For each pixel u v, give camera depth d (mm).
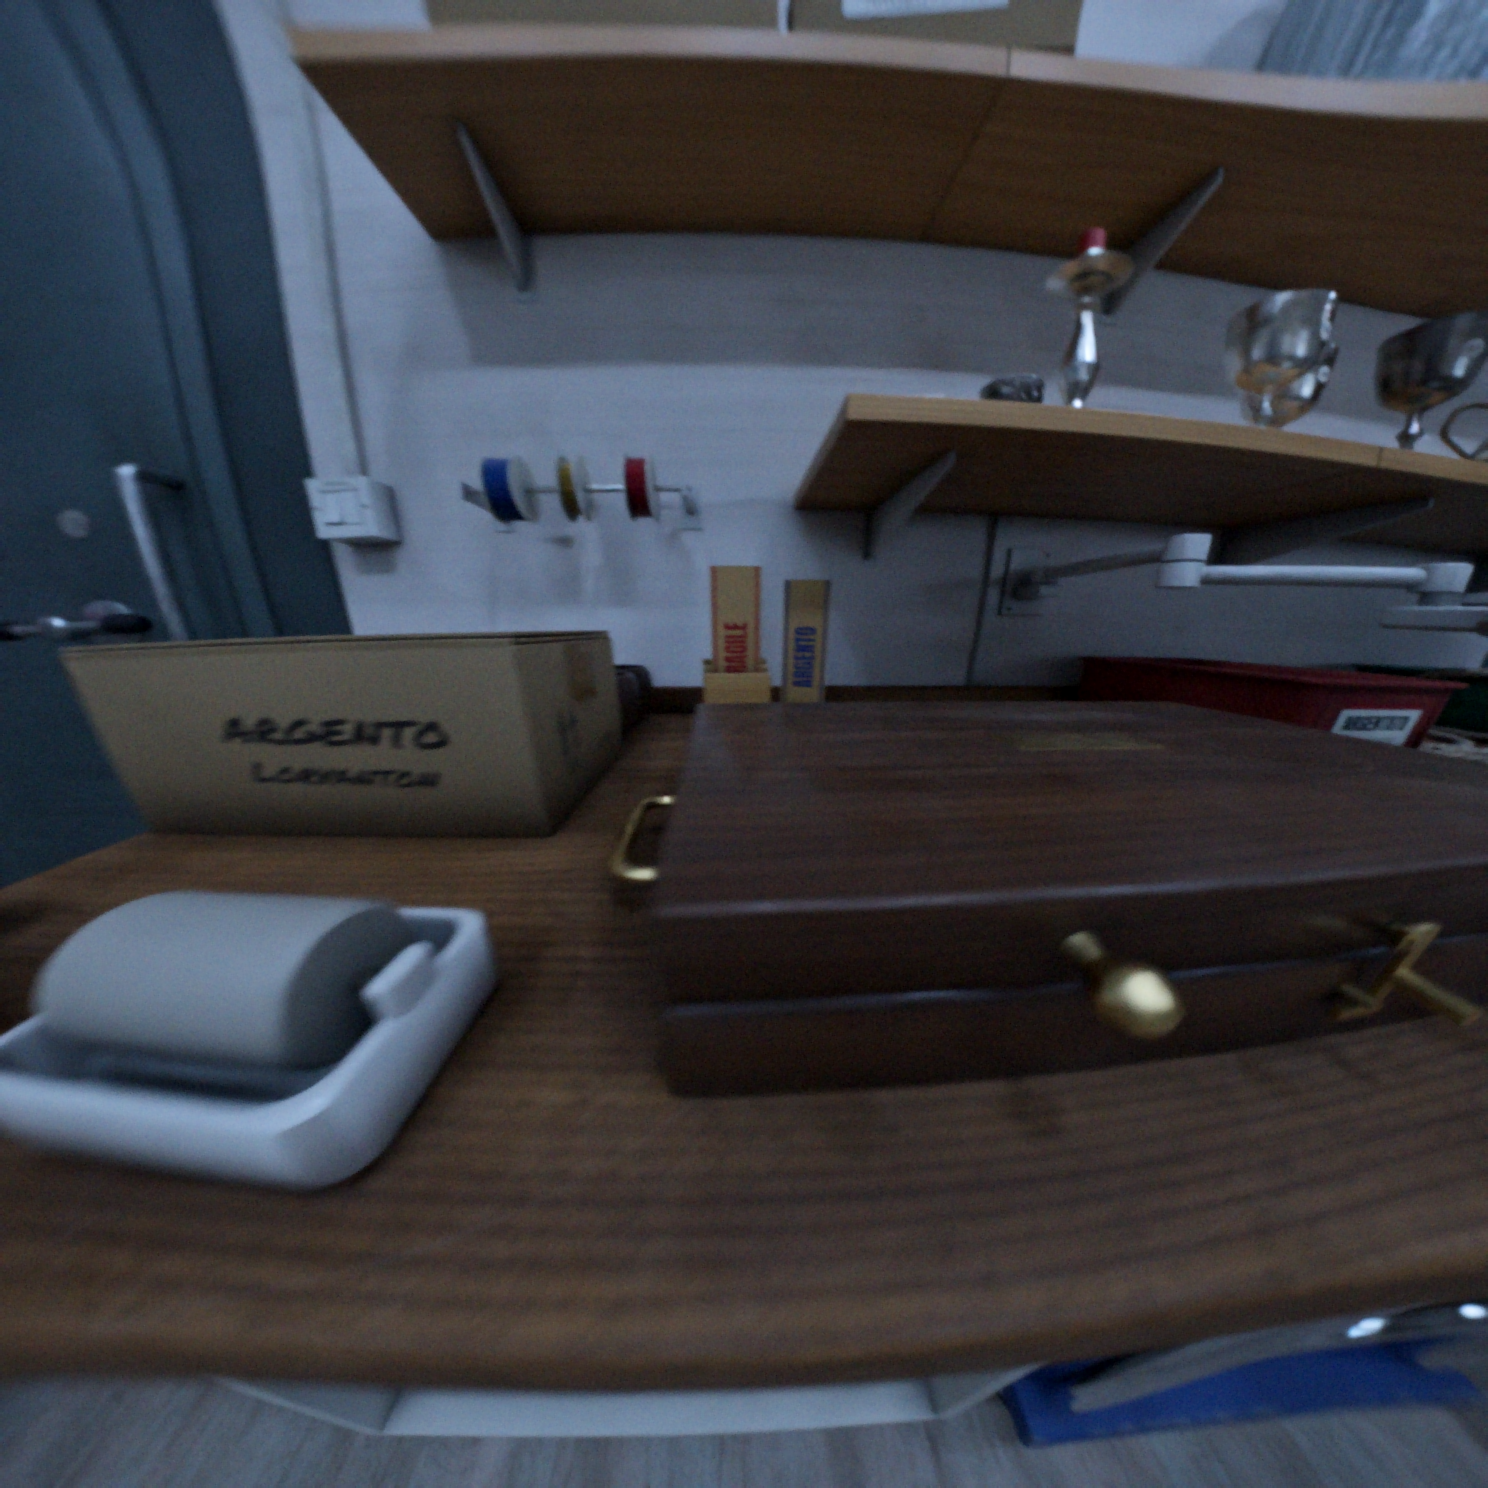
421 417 493
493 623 591
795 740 208
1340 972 102
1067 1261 72
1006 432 311
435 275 436
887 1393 353
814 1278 71
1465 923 99
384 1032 93
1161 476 383
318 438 496
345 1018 99
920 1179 88
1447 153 291
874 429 315
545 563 564
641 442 514
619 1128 99
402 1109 95
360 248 420
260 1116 73
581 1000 138
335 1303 65
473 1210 81
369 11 338
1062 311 465
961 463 378
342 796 238
